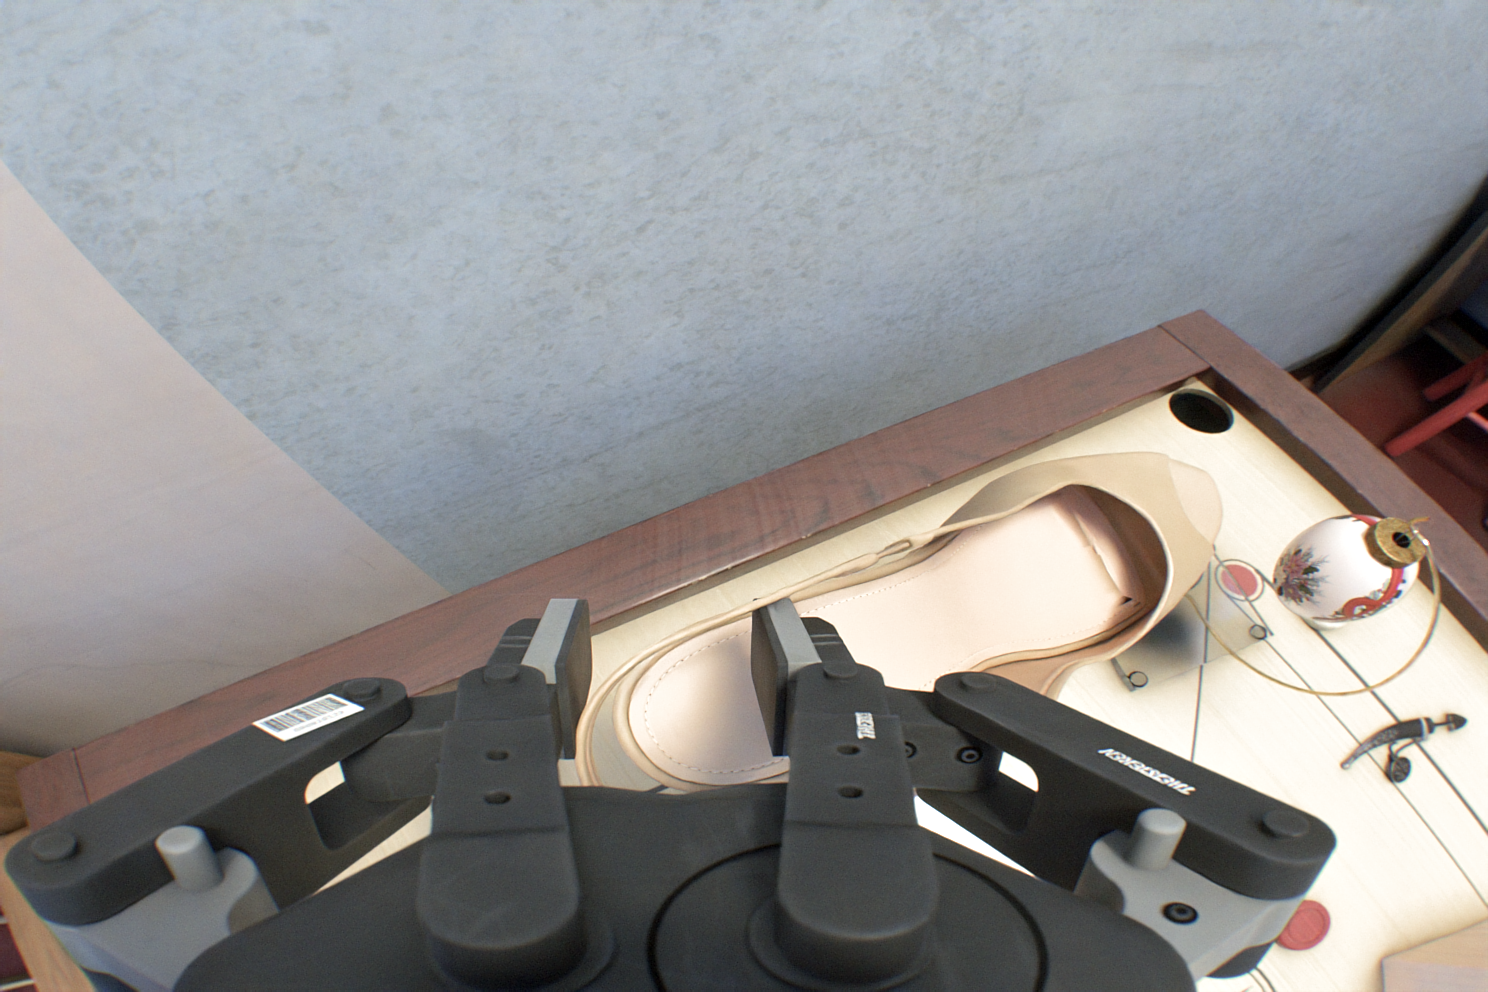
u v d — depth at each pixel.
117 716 0.442
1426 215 0.771
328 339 0.277
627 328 0.359
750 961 0.054
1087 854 0.083
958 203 0.379
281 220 0.219
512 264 0.289
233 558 0.366
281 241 0.226
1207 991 0.265
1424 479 1.124
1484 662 0.348
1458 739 0.324
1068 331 0.597
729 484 0.571
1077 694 0.349
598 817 0.074
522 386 0.362
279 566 0.393
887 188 0.345
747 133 0.278
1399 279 0.995
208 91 0.165
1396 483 0.395
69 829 0.058
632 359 0.383
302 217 0.222
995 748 0.105
